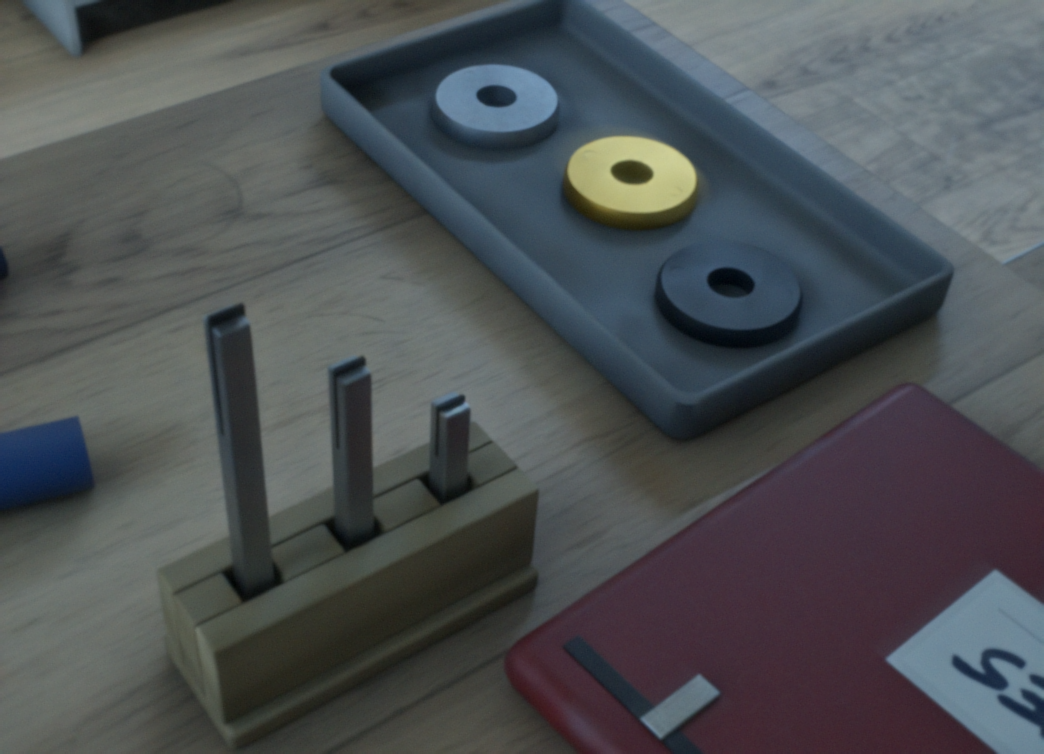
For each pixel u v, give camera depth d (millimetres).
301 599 375
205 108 603
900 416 471
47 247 533
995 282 549
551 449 474
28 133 2049
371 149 576
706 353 505
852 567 424
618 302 522
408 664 410
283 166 577
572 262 537
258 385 488
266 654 375
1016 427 493
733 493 464
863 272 542
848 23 2400
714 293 516
